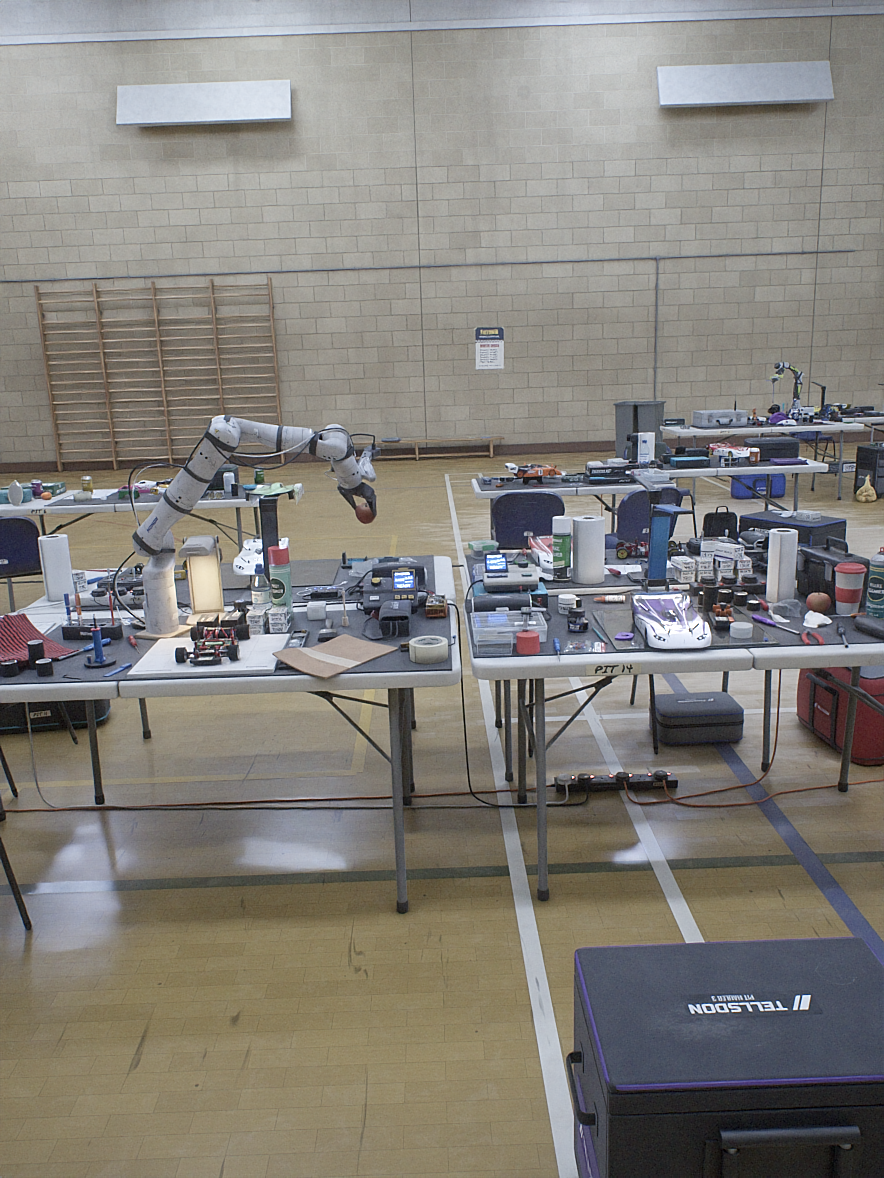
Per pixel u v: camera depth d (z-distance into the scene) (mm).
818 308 14090
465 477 12120
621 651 2598
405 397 14336
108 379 14215
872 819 3149
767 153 13552
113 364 14162
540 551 3699
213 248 13775
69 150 13427
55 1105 2056
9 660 2585
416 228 13742
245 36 13092
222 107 13032
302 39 13114
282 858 3039
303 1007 2338
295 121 13370
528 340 14152
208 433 2613
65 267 13816
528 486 5802
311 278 13895
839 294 14044
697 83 13076
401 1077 2100
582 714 4142
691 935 2565
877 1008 1538
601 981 1628
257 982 2438
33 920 2748
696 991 1594
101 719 4199
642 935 2575
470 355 14195
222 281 13889
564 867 2924
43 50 13108
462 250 13825
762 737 3833
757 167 13596
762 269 13943
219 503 5710
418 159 13514
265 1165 1884
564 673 2547
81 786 3613
